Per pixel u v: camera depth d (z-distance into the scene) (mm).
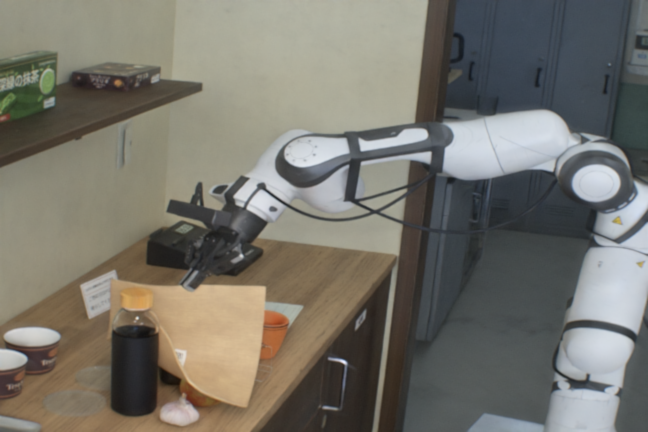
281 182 1986
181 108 2949
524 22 5683
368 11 2771
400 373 3022
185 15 2874
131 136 2733
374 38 2787
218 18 2858
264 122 2911
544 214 5946
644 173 5953
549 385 4091
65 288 2530
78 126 1962
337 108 2859
